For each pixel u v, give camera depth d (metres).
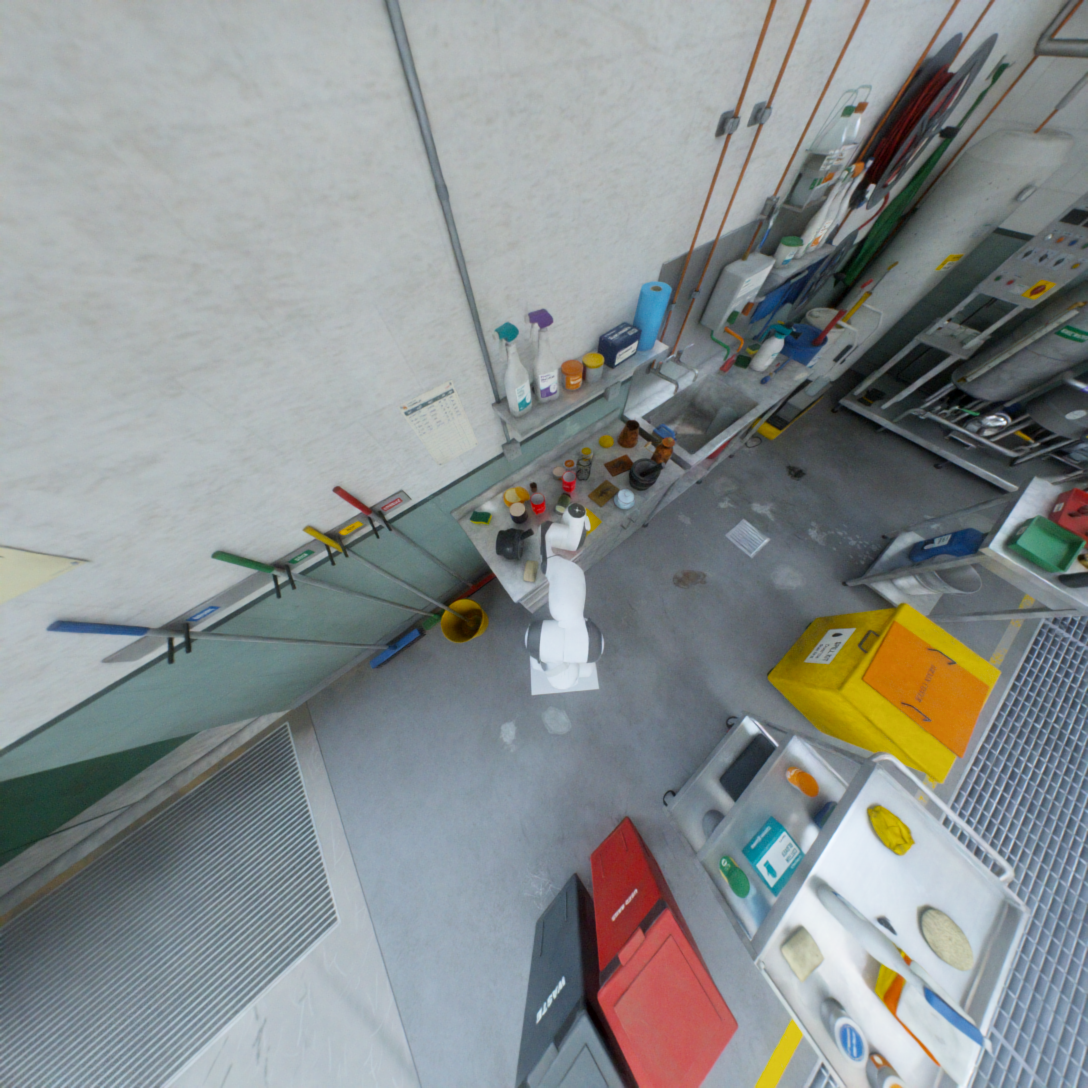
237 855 1.495
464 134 0.497
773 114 0.853
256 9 0.328
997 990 0.714
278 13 0.337
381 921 1.372
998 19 1.196
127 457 0.527
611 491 1.398
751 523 2.292
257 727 1.756
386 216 0.510
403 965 1.307
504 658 1.892
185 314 0.451
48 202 0.333
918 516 2.270
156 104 0.331
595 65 0.537
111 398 0.466
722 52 0.652
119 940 1.371
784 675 1.634
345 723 1.752
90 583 0.634
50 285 0.369
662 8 0.538
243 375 0.544
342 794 1.596
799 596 2.013
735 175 0.930
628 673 1.826
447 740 1.695
